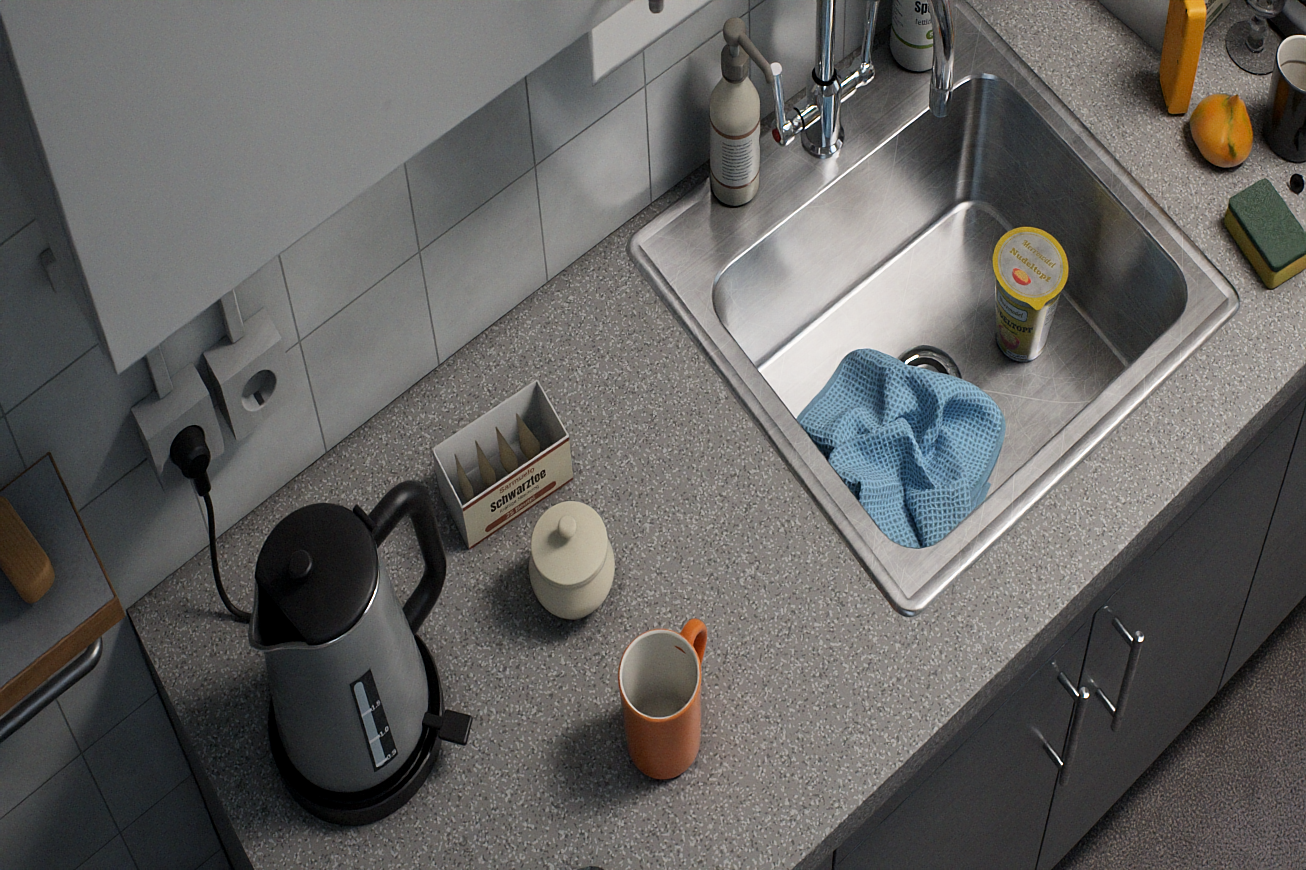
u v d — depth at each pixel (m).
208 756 1.779
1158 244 2.033
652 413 1.955
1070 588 1.823
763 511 1.887
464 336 2.001
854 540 1.860
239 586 1.874
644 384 1.974
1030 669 1.974
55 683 1.735
